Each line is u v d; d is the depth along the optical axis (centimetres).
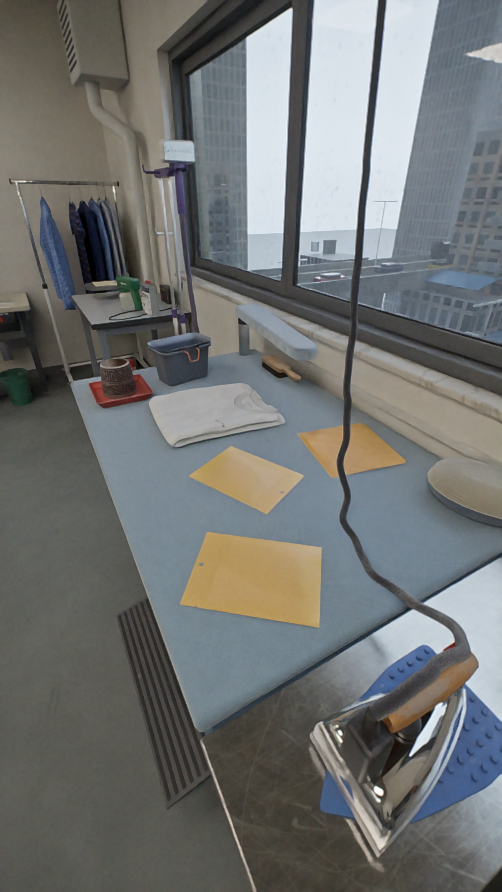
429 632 60.8
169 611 62.5
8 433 281.9
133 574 175.7
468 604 65.0
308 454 100.9
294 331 120.8
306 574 68.3
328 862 40.1
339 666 56.4
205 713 50.3
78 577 174.5
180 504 84.4
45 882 98.0
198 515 81.4
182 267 244.0
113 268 317.1
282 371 142.1
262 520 80.1
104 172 324.2
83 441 272.4
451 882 39.1
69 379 333.6
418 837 41.7
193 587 66.2
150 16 188.4
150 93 211.4
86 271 308.4
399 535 76.6
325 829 42.1
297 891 38.5
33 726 125.9
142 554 72.6
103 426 113.5
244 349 163.4
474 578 69.4
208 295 211.7
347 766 41.9
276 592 65.1
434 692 40.0
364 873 39.5
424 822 42.6
